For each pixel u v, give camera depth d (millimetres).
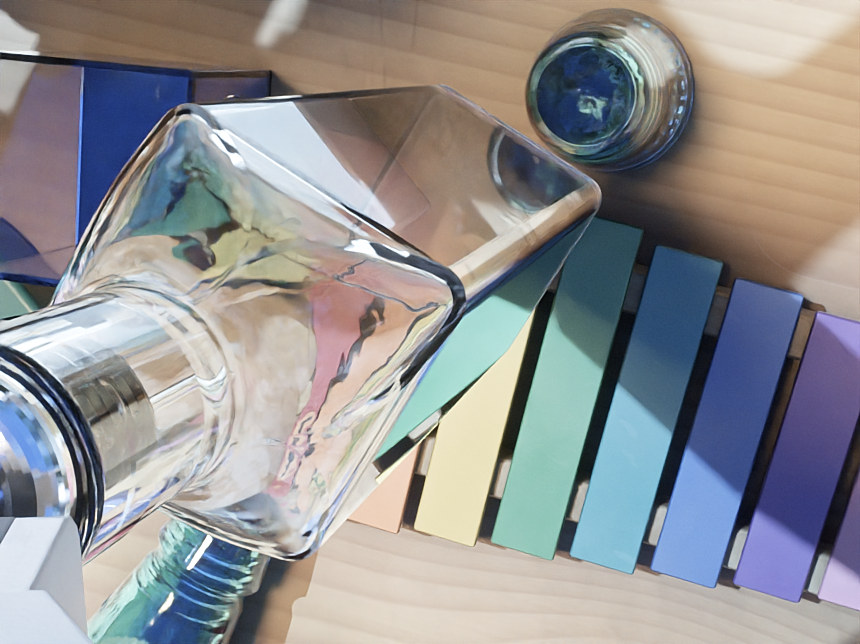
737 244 496
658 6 488
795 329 481
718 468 491
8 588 116
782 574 493
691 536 498
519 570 537
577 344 494
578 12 494
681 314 484
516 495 510
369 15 511
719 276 480
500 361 502
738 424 487
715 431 489
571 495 510
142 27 531
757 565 494
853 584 488
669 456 516
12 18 542
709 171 494
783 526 490
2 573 118
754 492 511
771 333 479
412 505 542
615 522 503
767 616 519
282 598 562
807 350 477
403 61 511
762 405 484
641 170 499
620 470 499
